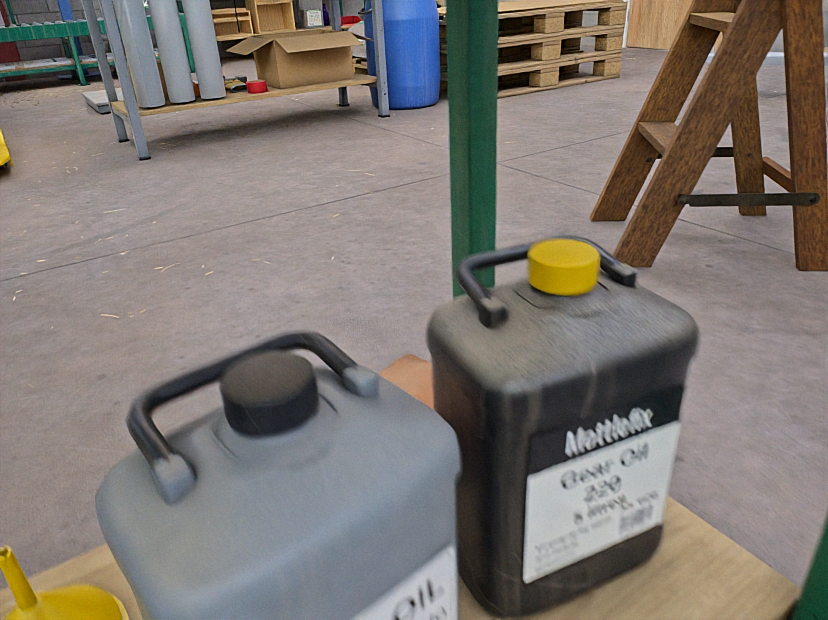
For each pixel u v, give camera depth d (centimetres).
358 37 325.6
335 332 131.7
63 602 49.1
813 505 84.4
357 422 34.1
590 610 51.4
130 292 153.9
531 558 47.3
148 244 182.0
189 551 28.4
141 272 164.4
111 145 299.6
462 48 63.1
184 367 122.5
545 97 353.5
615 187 175.5
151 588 28.0
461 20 62.0
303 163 253.2
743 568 54.2
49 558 82.8
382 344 126.5
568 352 41.5
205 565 27.9
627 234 148.6
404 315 136.7
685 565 54.8
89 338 134.6
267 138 296.4
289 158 261.3
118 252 177.4
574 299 44.2
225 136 304.8
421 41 326.0
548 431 42.3
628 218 181.5
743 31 126.5
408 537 34.4
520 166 234.1
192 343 130.6
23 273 167.1
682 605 51.4
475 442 44.8
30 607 47.3
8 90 489.8
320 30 334.2
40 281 162.5
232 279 157.7
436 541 36.7
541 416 41.3
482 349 42.7
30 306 149.8
